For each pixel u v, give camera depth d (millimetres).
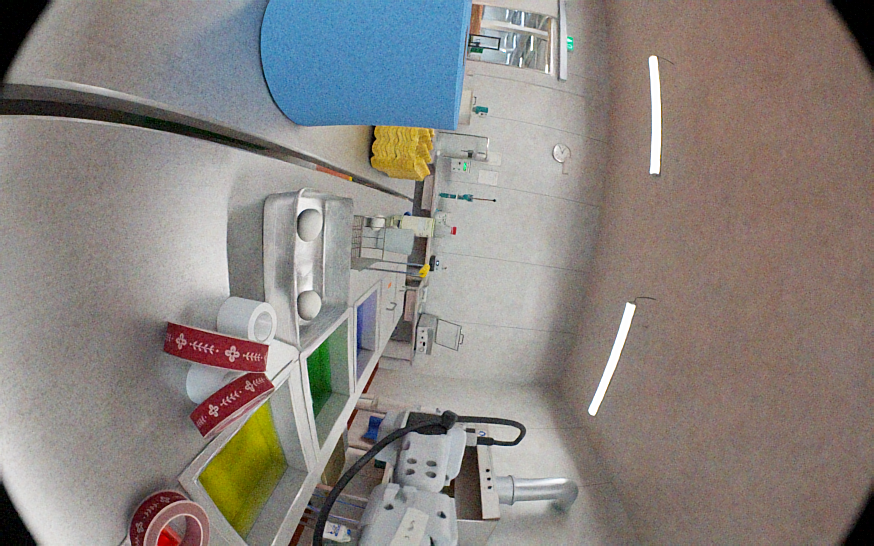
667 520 1399
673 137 2200
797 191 781
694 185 1971
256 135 261
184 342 147
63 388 56
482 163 3966
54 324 57
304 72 234
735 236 1479
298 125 341
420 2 181
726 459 1118
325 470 1994
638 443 2297
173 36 95
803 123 557
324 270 523
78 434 58
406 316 3791
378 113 304
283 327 342
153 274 155
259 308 263
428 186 3327
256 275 316
